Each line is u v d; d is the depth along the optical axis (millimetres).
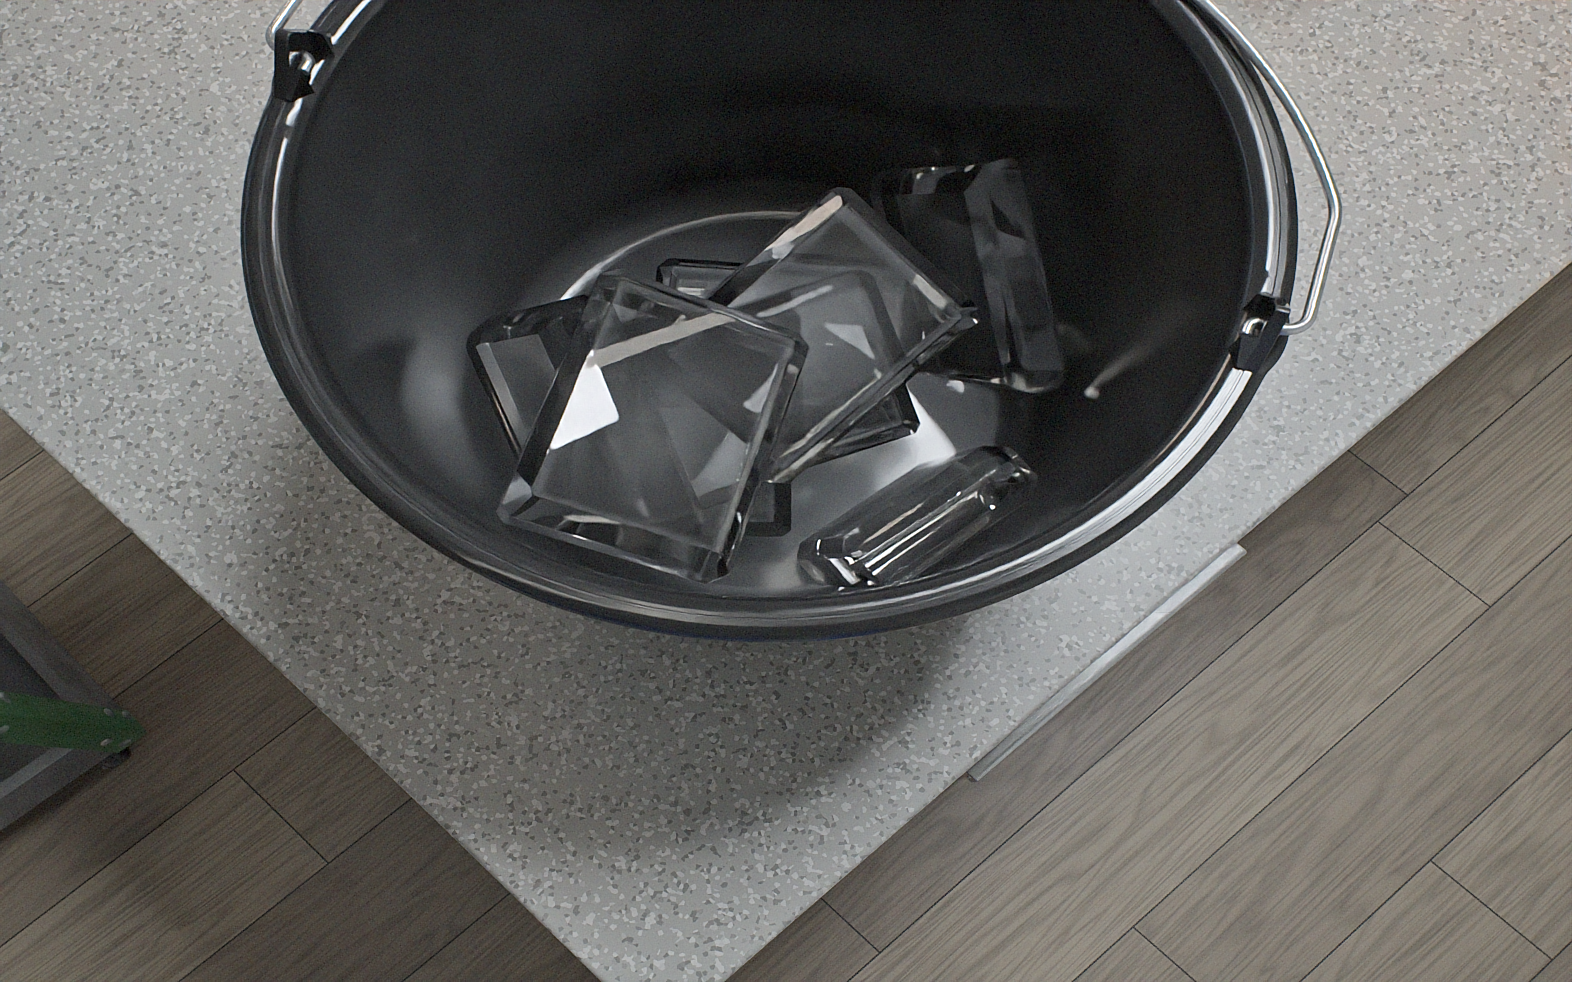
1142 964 1477
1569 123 716
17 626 1428
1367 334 686
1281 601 1579
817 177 686
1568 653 1563
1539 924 1487
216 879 1502
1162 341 511
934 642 646
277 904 1495
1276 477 667
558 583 422
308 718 1547
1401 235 700
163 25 733
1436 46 728
